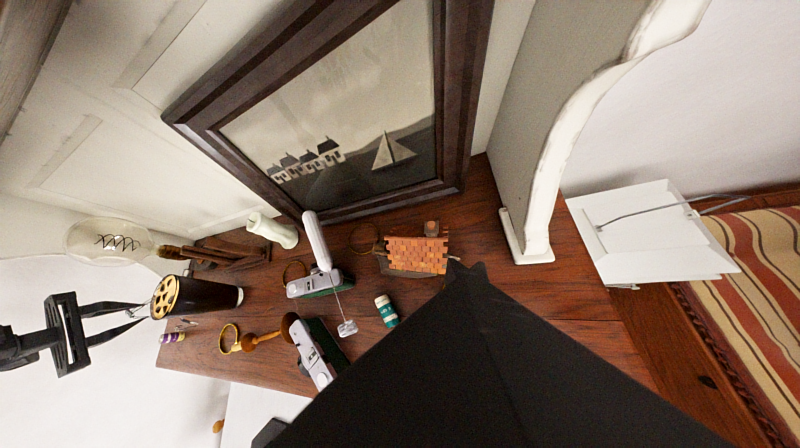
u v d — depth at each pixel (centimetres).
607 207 39.5
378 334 31.7
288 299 42.4
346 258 38.4
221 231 61.1
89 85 21.8
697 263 35.5
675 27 10.2
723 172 47.3
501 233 27.9
